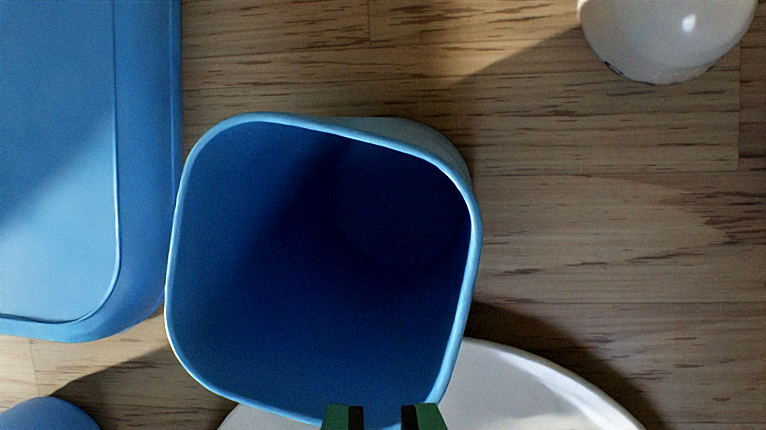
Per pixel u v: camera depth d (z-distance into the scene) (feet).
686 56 0.542
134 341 0.941
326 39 0.823
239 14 0.833
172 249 0.542
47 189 0.827
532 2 0.778
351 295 0.756
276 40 0.832
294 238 0.762
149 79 0.802
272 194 0.694
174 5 0.824
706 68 0.614
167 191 0.852
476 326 0.860
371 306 0.741
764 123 0.762
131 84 0.792
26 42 0.796
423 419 0.335
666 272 0.811
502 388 0.826
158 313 0.927
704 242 0.797
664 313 0.820
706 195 0.787
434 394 0.532
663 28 0.525
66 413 0.934
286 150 0.679
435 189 0.826
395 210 0.839
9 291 0.864
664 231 0.802
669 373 0.832
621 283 0.821
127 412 0.965
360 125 0.576
